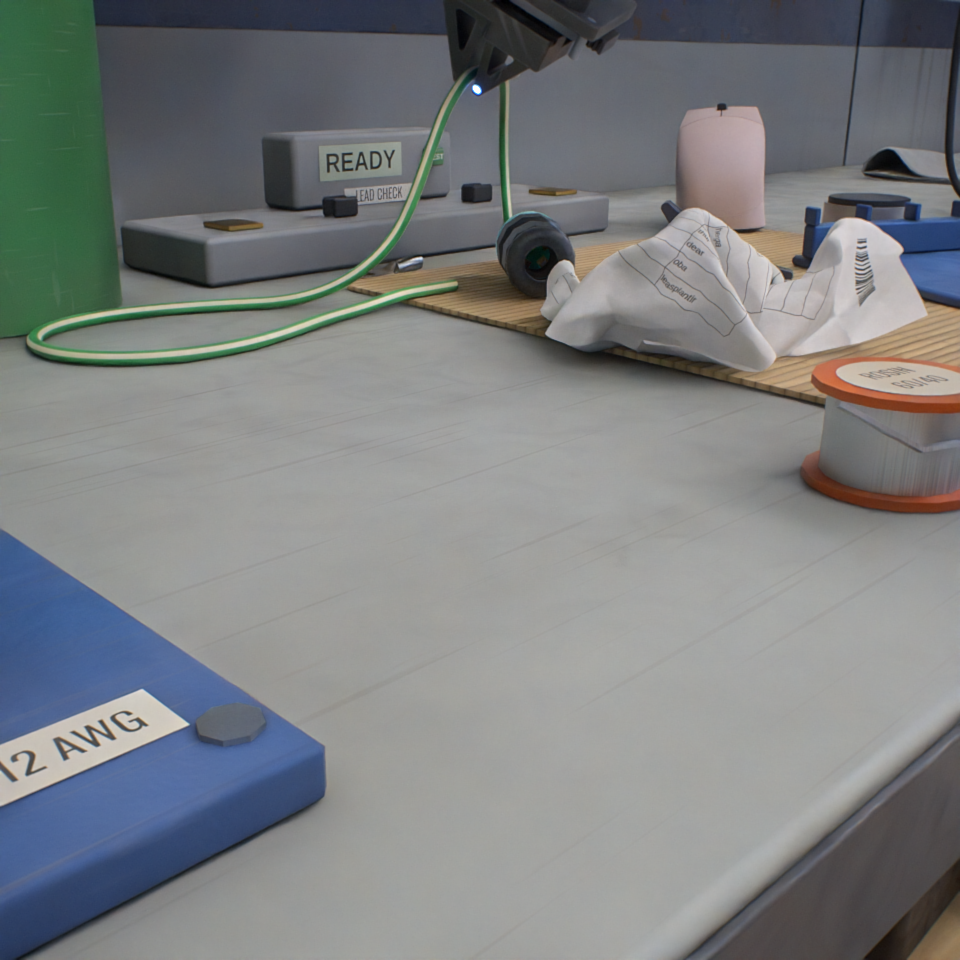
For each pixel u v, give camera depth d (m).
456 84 0.579
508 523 0.311
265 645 0.245
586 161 1.096
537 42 0.540
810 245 0.675
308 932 0.164
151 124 0.778
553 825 0.188
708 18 1.172
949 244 0.707
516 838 0.185
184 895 0.172
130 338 0.517
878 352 0.485
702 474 0.349
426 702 0.224
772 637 0.250
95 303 0.550
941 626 0.255
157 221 0.684
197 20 0.782
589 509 0.321
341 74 0.875
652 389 0.440
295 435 0.384
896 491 0.323
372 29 0.885
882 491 0.325
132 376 0.455
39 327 0.509
